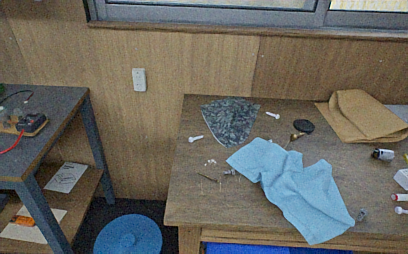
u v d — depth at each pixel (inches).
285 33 35.92
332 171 30.09
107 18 38.35
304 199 25.79
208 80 41.45
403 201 27.04
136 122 47.29
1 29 37.91
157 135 48.95
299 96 42.43
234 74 40.60
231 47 37.99
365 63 38.48
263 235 28.49
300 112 39.60
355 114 37.33
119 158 53.18
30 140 32.28
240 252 36.96
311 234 23.97
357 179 29.23
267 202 26.44
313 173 28.74
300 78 40.47
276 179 28.18
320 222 24.62
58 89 42.25
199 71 40.57
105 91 43.57
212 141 33.68
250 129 35.77
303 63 38.95
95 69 41.16
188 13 37.07
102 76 41.87
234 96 42.75
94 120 46.46
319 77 40.21
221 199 26.58
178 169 29.67
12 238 40.51
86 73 41.67
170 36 37.42
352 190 27.97
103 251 41.71
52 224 34.59
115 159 53.41
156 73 41.12
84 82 42.70
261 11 36.44
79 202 46.21
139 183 57.69
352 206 26.34
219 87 42.13
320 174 27.22
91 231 54.56
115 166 54.70
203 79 41.39
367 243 28.48
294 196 26.70
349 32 36.55
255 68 39.99
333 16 37.66
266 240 28.89
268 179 27.39
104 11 37.38
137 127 48.00
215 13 36.90
